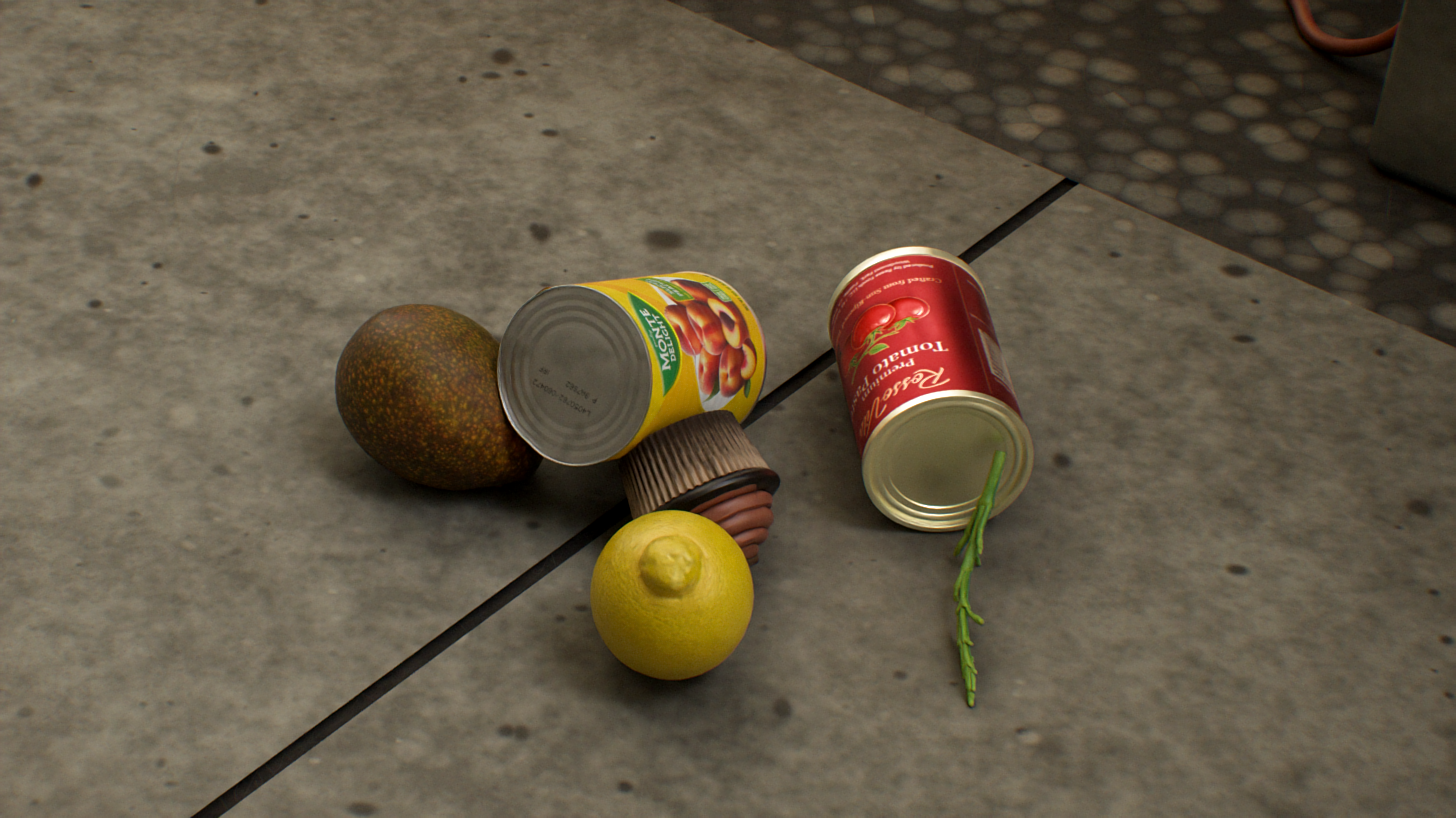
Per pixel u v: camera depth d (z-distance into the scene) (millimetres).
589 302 1278
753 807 1190
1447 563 1333
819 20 1686
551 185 1539
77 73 1601
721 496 1266
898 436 1301
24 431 1356
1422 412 1421
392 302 1450
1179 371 1437
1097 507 1351
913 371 1307
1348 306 1487
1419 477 1381
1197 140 1603
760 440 1378
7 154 1535
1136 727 1238
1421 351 1460
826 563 1311
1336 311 1483
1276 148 1601
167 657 1242
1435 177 1560
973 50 1668
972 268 1498
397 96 1600
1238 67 1666
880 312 1348
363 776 1192
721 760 1210
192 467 1342
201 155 1544
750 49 1657
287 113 1581
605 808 1185
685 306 1309
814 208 1534
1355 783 1220
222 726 1211
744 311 1345
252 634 1256
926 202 1543
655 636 1196
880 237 1516
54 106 1574
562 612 1276
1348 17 1715
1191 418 1408
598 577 1212
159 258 1469
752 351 1339
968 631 1261
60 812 1169
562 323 1286
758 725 1227
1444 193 1563
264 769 1197
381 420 1300
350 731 1212
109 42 1628
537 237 1500
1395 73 1550
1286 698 1257
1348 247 1529
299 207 1511
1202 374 1436
